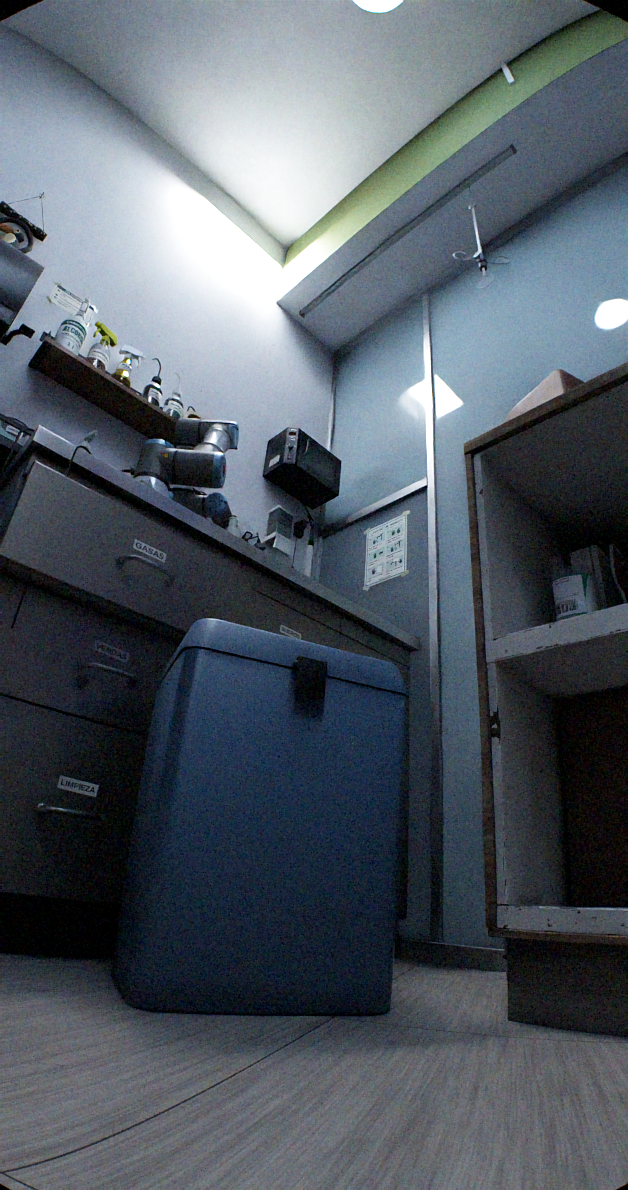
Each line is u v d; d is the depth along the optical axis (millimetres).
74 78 2186
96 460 1156
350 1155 313
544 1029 686
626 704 978
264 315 2686
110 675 1080
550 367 1909
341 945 762
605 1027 650
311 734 863
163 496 1256
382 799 871
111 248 2088
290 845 788
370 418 2587
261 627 1396
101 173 2155
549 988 720
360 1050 565
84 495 1078
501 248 2369
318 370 2889
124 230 2164
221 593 1256
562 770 1038
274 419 2515
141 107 2384
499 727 906
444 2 1899
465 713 1642
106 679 1072
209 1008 667
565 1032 667
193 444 1597
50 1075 387
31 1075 379
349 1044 587
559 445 1123
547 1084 461
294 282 2727
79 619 1066
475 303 2352
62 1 1885
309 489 2398
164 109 2393
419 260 2530
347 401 2792
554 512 1317
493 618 999
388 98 2300
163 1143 304
